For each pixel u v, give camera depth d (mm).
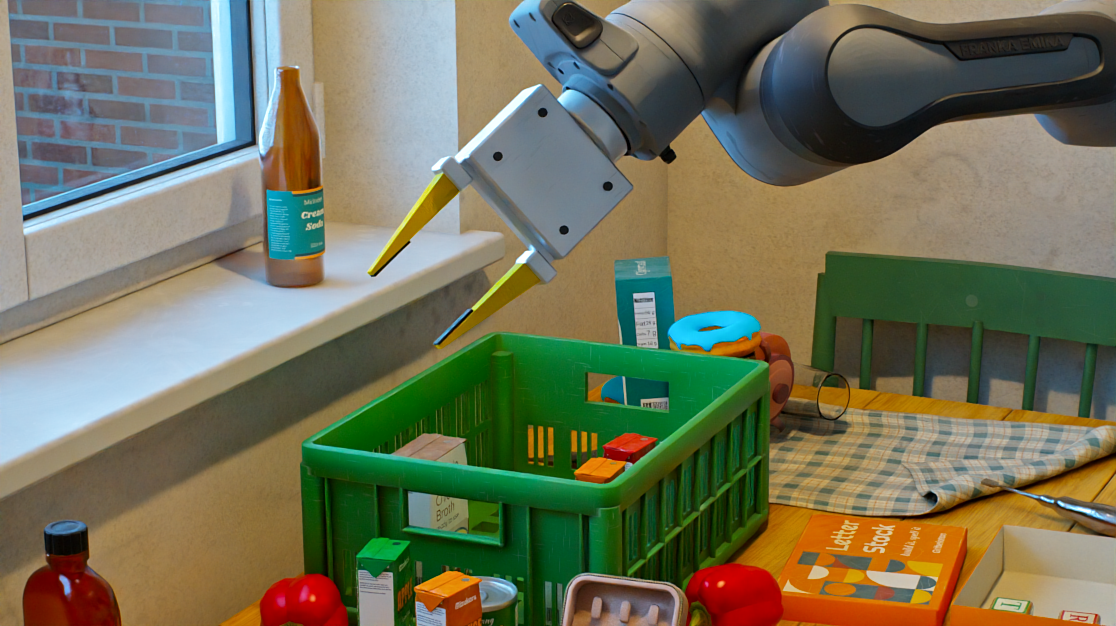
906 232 2901
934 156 2862
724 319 2500
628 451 2182
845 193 2924
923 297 2836
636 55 1521
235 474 2190
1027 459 2543
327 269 2393
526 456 2442
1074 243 2813
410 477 2040
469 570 2222
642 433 2382
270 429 2236
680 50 1527
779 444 2602
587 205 1531
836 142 1476
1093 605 2152
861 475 2504
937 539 2257
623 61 1518
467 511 2185
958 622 2039
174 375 2043
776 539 2328
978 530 2347
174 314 2233
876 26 1480
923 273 2828
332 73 2554
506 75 2591
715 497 2199
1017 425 2656
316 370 2300
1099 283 2733
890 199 2900
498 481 2006
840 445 2600
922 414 2700
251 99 2481
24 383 2024
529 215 1518
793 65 1474
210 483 2154
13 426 1910
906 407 2732
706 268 3030
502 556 2031
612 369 2377
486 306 1521
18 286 2113
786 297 2992
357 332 2362
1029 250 2839
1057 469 2483
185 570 2133
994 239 2855
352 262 2420
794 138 1485
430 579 2066
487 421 2419
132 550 2056
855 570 2183
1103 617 2125
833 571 2181
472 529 2331
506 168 1513
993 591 2186
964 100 1502
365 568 1961
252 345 2130
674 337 2463
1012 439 2614
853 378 2979
